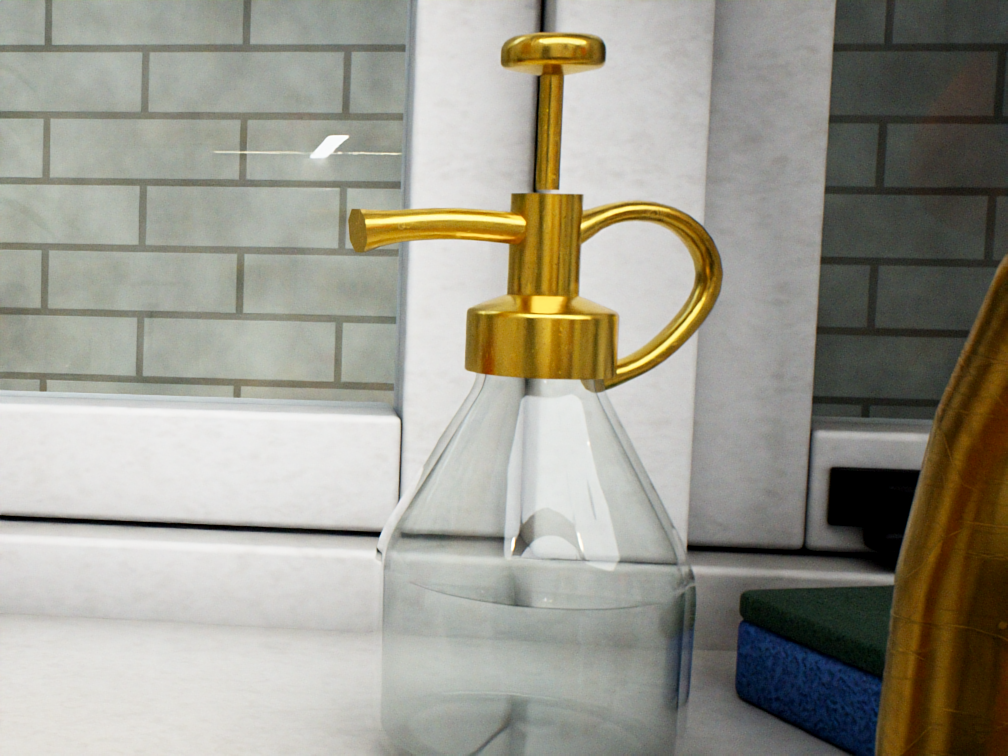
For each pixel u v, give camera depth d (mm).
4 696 466
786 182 530
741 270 535
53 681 481
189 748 423
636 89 514
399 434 558
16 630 539
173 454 570
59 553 557
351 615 543
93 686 477
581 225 403
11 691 471
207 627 546
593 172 519
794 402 536
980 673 250
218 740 430
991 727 251
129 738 431
